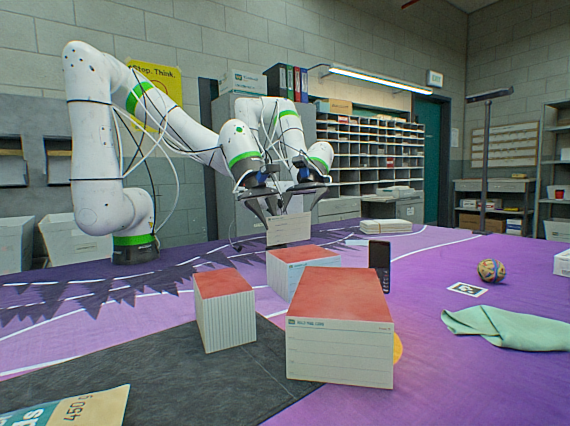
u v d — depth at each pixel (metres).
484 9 4.338
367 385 0.390
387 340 0.379
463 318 0.560
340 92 3.147
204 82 2.319
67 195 1.873
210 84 2.484
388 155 3.329
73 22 1.832
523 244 1.103
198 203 2.365
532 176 4.052
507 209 4.026
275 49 2.658
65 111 1.836
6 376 0.436
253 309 0.499
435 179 4.569
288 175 2.440
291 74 2.420
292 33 2.748
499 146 4.323
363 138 3.183
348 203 2.998
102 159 0.806
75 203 0.800
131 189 0.993
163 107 0.956
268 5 2.586
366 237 1.300
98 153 0.801
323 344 0.395
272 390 0.389
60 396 0.389
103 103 0.805
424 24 3.909
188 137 0.976
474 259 0.937
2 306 0.685
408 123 3.519
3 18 1.655
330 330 0.391
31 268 1.688
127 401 0.377
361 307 0.422
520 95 4.081
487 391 0.379
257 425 0.337
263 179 0.855
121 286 0.791
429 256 0.984
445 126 4.473
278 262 0.691
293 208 1.387
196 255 1.083
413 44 3.806
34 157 1.769
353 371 0.391
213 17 2.321
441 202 4.626
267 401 0.370
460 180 4.391
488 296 0.662
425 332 0.522
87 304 0.682
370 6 3.307
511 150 4.208
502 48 4.202
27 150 1.749
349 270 0.588
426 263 0.911
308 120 2.515
